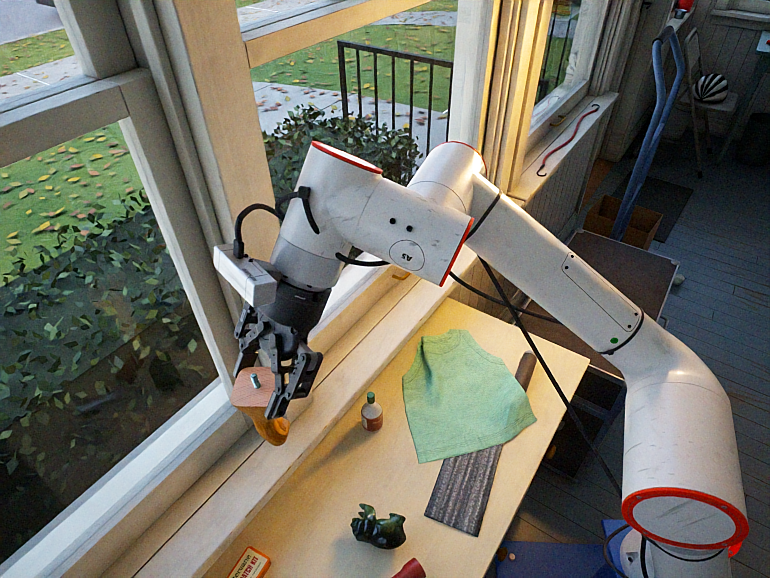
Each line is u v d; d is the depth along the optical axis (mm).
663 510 492
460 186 519
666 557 585
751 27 3112
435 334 1164
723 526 472
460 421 980
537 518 1548
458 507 853
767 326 2146
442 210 476
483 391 1036
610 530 999
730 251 2552
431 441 951
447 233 464
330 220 483
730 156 3346
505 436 950
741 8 3126
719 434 505
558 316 593
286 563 791
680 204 2882
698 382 551
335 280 527
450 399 1023
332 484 891
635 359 586
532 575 1412
